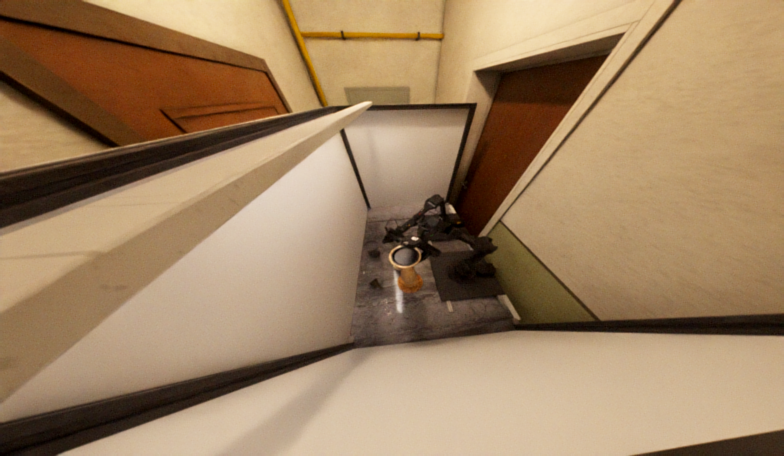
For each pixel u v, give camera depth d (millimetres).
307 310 464
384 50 1315
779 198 247
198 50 502
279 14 1055
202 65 518
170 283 200
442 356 326
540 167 615
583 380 145
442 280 944
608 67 398
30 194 120
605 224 457
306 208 519
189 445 110
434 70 1455
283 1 1037
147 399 157
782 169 243
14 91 247
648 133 360
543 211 641
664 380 129
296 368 356
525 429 90
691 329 282
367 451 87
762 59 245
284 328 372
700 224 315
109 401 138
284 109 934
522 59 645
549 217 620
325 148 727
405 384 185
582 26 434
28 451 107
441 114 957
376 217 1477
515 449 77
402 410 126
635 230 401
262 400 183
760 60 246
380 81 1474
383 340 736
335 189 790
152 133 382
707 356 171
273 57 919
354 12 1143
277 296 363
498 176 1136
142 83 378
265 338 321
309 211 535
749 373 126
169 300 198
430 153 1166
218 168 80
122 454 108
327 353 502
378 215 1501
